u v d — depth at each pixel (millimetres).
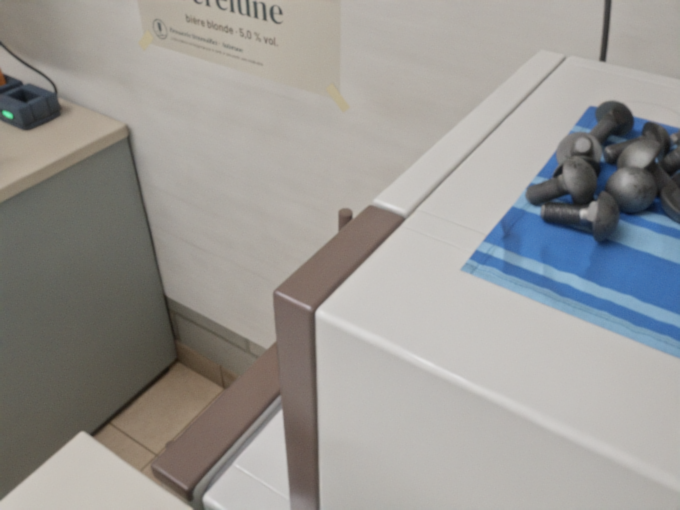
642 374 321
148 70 1180
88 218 1308
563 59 643
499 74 801
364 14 863
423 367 328
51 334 1336
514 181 459
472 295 366
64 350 1384
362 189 1038
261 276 1332
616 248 399
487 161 480
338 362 368
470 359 328
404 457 383
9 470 1374
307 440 442
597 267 384
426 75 860
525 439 313
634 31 688
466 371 322
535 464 319
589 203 413
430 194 456
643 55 696
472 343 337
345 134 996
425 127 905
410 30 837
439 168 476
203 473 576
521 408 306
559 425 298
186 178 1295
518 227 415
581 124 525
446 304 360
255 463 580
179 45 1097
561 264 386
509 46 775
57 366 1383
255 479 568
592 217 393
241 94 1077
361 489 434
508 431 317
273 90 1031
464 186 454
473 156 486
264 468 576
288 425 446
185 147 1242
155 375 1692
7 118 1269
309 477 472
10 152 1199
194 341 1664
